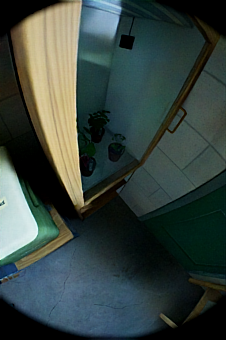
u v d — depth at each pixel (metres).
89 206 0.786
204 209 0.496
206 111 0.317
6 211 0.223
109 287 0.752
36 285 0.624
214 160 0.371
